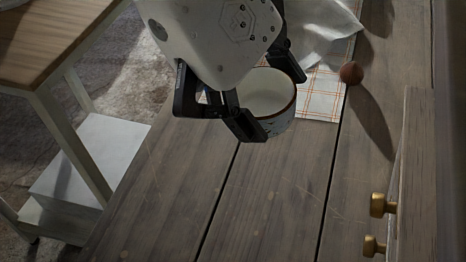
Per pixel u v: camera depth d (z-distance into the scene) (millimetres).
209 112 363
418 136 426
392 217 484
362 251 507
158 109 1718
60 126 776
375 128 688
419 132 430
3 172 1504
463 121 110
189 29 338
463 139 106
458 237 89
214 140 664
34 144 1588
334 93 738
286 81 451
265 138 400
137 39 2004
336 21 844
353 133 680
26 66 725
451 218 95
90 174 881
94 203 1174
